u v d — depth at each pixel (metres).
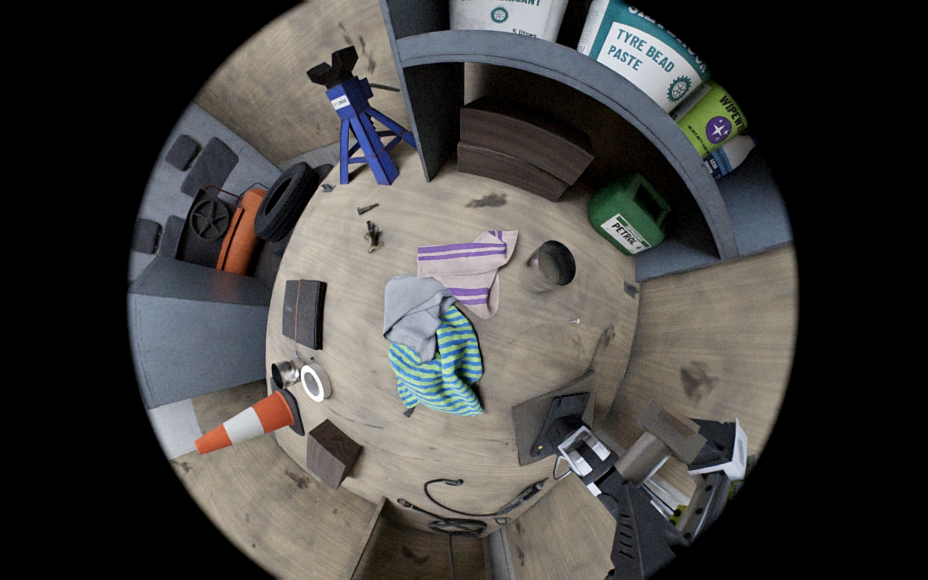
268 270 0.617
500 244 0.312
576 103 0.138
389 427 0.298
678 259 0.159
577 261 0.340
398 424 0.300
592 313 0.327
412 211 0.353
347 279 0.336
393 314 0.295
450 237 0.344
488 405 0.307
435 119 0.206
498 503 0.254
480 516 0.232
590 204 0.334
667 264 0.199
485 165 0.318
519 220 0.349
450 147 0.343
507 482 0.271
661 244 0.220
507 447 0.292
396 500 0.251
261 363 0.386
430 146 0.262
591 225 0.352
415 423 0.301
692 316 0.125
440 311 0.299
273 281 0.607
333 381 0.309
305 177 0.361
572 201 0.360
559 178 0.266
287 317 0.295
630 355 0.328
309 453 0.182
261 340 0.400
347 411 0.300
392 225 0.349
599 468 0.098
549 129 0.163
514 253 0.341
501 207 0.353
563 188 0.289
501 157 0.276
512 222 0.349
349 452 0.236
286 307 0.298
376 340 0.322
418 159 0.376
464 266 0.327
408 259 0.340
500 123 0.186
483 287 0.307
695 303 0.120
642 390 0.223
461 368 0.297
